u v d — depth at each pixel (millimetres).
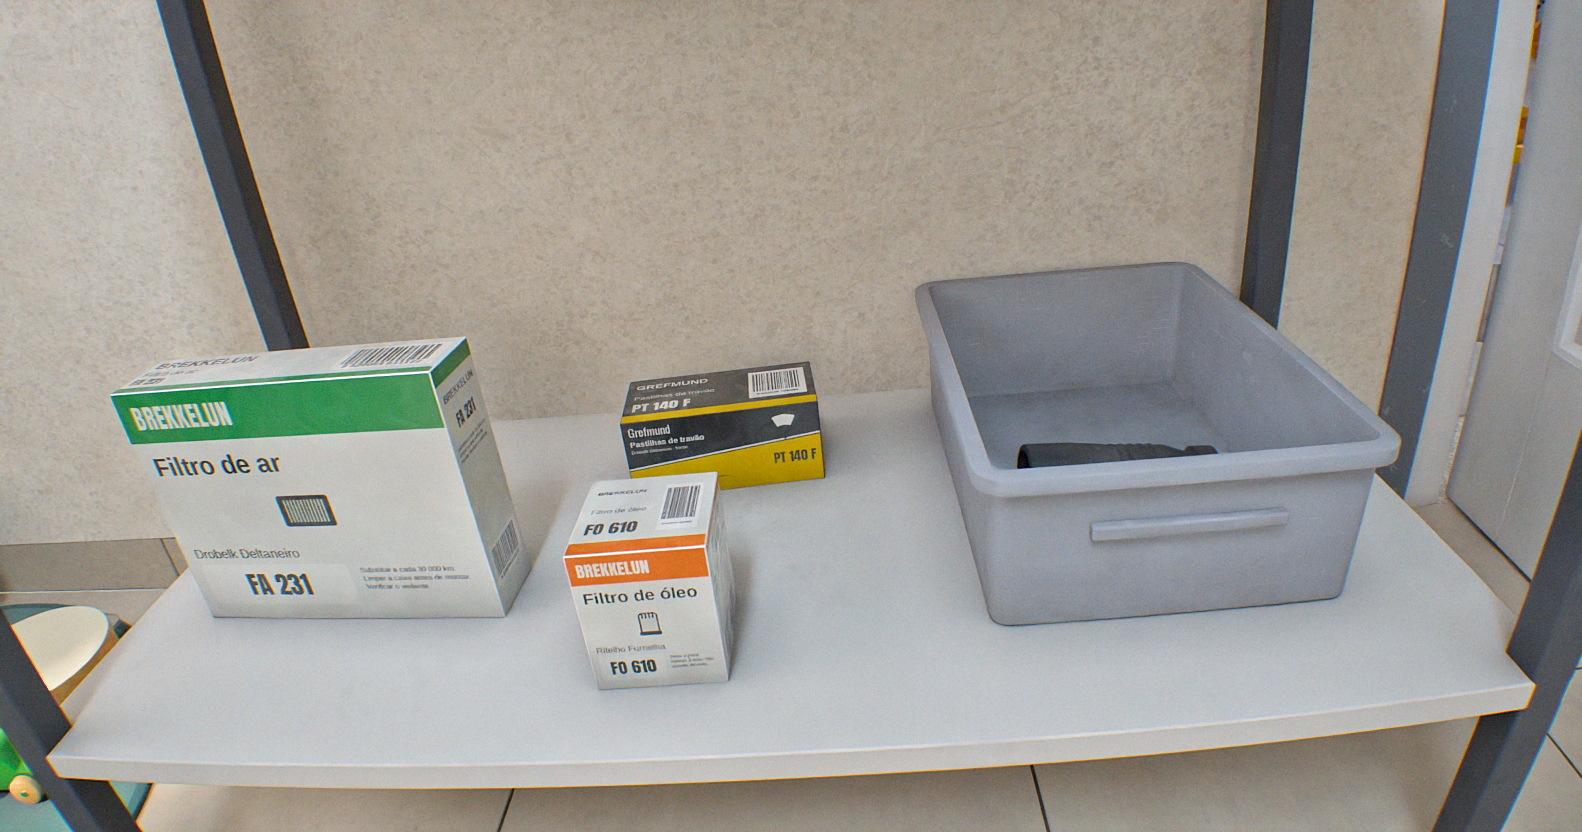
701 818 716
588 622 526
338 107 813
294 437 570
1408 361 896
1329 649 513
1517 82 770
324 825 734
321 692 569
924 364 919
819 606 603
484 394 947
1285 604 554
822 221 854
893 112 807
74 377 950
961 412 581
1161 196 834
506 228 864
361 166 839
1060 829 671
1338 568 538
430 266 883
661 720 523
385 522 596
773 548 669
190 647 622
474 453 593
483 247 873
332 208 858
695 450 734
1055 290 811
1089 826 670
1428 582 553
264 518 604
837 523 691
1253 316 676
